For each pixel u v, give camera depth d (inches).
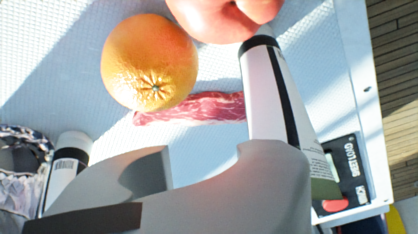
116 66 10.33
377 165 19.94
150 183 5.99
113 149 16.71
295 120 9.67
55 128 15.37
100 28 12.22
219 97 14.54
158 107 11.17
